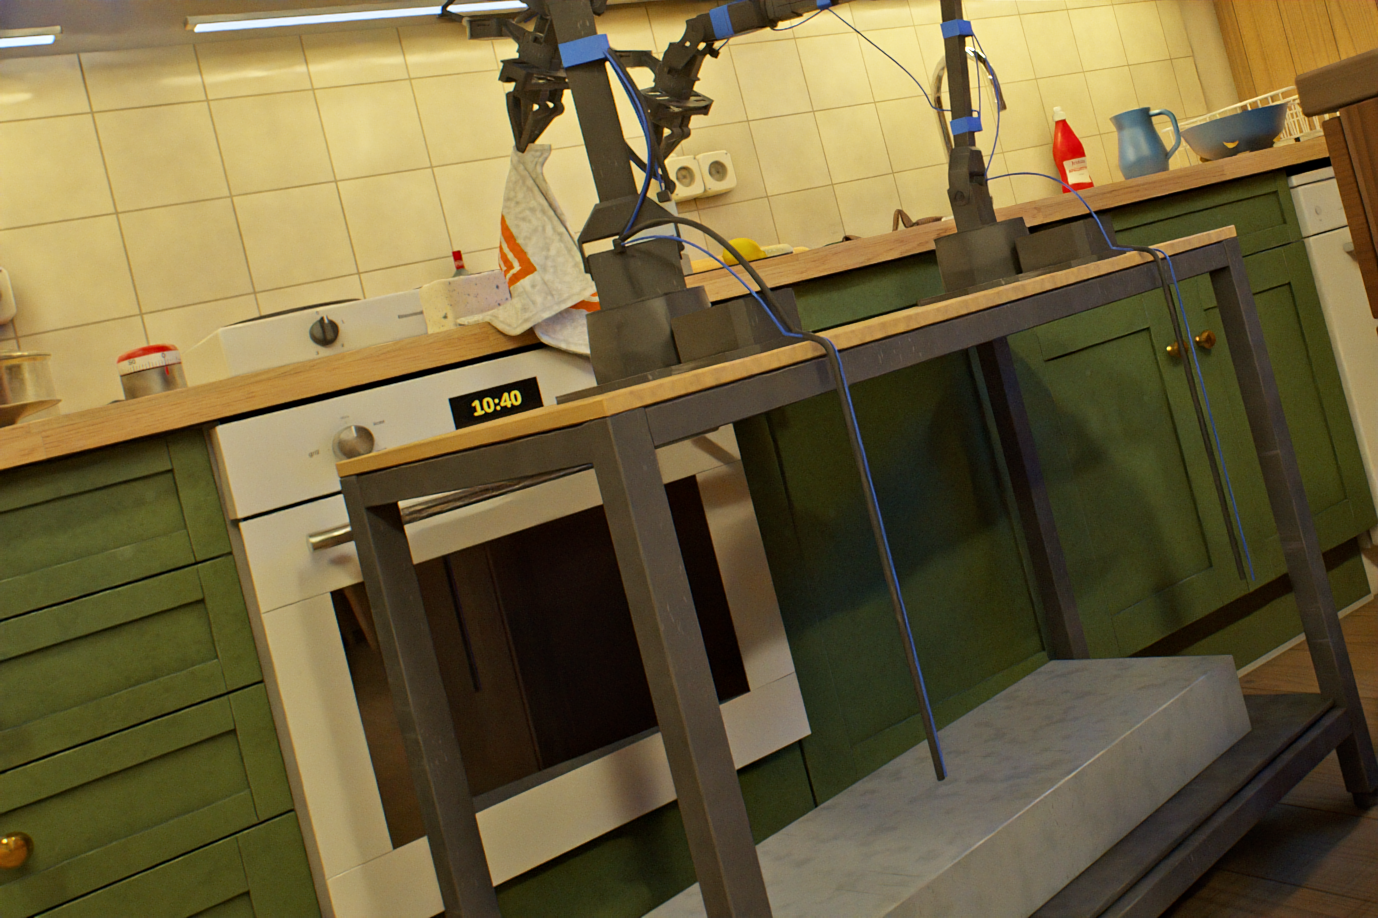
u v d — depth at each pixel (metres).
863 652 2.037
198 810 1.504
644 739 1.769
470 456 1.284
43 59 2.035
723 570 1.874
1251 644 2.599
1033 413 2.300
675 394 1.197
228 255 2.136
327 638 1.571
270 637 1.537
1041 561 2.184
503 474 1.255
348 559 1.599
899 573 2.098
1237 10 3.604
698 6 2.713
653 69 2.003
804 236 2.764
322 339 1.800
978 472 2.221
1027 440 2.196
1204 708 1.795
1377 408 2.827
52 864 1.426
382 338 1.857
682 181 2.588
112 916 1.442
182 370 1.636
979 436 2.235
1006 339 2.210
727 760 1.159
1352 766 1.899
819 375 1.324
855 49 2.922
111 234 2.047
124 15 2.116
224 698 1.537
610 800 1.729
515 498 1.725
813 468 2.042
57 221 2.009
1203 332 2.540
